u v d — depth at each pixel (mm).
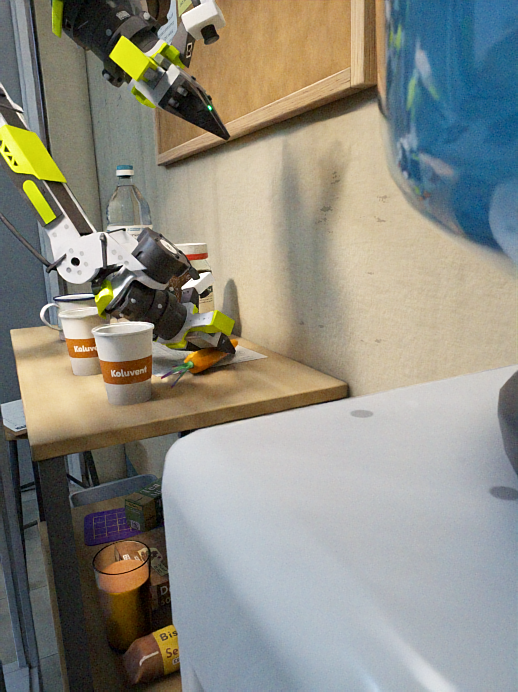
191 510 179
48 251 2039
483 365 490
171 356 852
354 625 111
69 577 574
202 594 174
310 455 186
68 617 582
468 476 167
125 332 668
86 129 2000
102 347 613
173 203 1250
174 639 789
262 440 200
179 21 1025
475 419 213
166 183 1278
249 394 653
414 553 130
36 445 529
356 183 623
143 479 1656
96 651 839
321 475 171
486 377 267
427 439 196
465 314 501
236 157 907
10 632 1455
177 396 656
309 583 125
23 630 1143
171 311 719
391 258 585
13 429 1568
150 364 640
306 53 655
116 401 630
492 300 472
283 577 131
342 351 695
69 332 746
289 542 140
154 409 613
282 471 175
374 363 637
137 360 619
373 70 560
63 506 557
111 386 626
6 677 1124
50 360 859
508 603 112
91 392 684
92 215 2066
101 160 1940
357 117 606
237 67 829
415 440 195
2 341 2085
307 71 658
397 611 111
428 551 130
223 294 1042
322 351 739
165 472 207
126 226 1036
